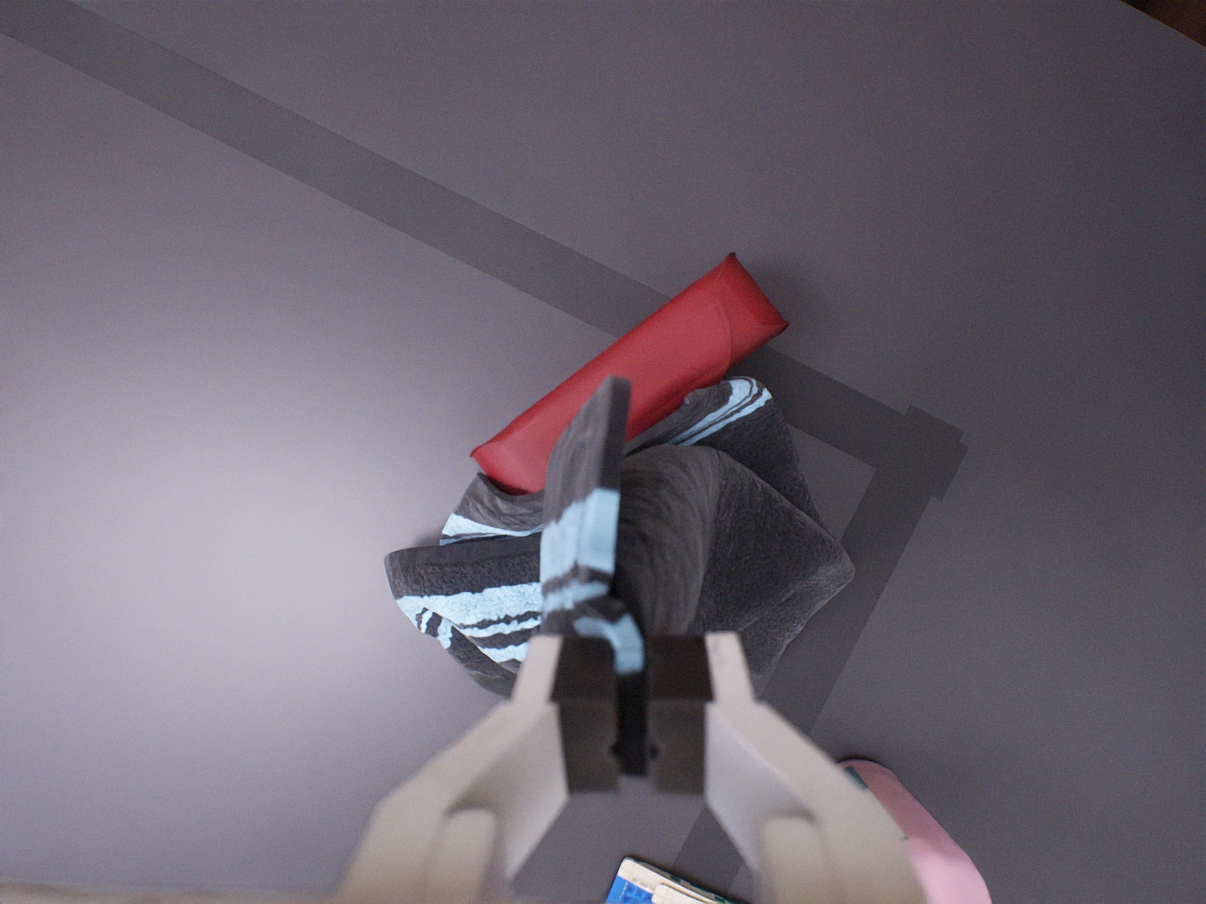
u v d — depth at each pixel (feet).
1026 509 1.020
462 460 1.045
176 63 1.060
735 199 1.035
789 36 1.033
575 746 0.257
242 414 1.056
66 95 1.066
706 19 1.037
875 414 1.027
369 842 0.187
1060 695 1.017
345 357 1.051
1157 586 1.014
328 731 1.050
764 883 0.180
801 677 1.028
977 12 1.025
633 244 1.039
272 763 1.052
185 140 1.060
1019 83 1.023
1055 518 1.019
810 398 1.030
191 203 1.060
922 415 1.024
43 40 1.067
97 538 1.062
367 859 0.181
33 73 1.068
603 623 0.304
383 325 1.050
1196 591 1.012
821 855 0.173
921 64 1.027
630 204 1.039
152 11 1.062
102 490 1.062
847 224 1.030
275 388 1.054
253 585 1.054
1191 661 1.012
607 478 0.333
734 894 1.030
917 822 0.832
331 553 1.051
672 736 0.251
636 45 1.040
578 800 1.038
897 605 1.025
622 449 0.342
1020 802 1.018
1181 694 1.012
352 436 1.051
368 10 1.053
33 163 1.067
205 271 1.058
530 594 0.910
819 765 0.205
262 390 1.055
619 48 1.041
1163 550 1.014
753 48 1.035
